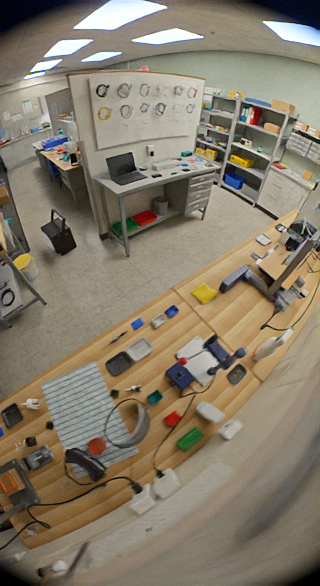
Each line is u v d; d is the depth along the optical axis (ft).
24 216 9.332
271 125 6.506
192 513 0.211
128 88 3.606
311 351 1.999
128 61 9.494
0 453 1.827
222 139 10.072
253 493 0.199
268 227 4.749
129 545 0.759
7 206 10.141
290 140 6.690
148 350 2.870
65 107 8.156
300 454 0.226
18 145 12.943
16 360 5.211
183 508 0.970
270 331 3.112
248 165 9.253
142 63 9.104
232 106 7.922
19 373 5.006
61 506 1.576
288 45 2.772
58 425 2.195
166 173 5.906
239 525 0.169
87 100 3.508
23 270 6.286
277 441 0.252
